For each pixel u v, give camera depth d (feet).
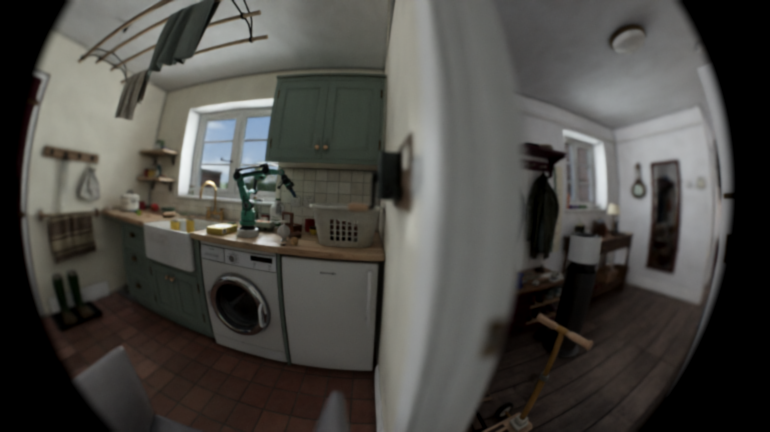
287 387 2.504
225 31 3.234
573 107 5.328
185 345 2.631
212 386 1.966
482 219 0.738
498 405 1.978
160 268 3.052
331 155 4.266
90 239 2.343
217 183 9.203
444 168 0.784
